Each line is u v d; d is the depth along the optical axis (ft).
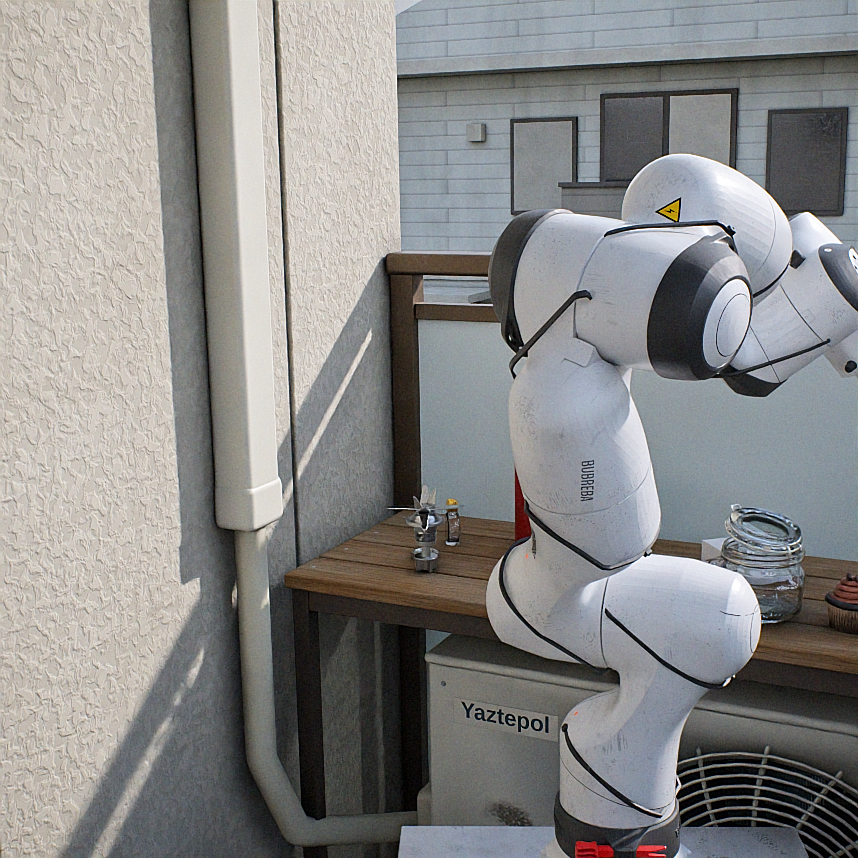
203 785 5.407
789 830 4.671
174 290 4.980
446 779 5.711
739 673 4.826
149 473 4.924
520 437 3.253
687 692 3.688
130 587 4.871
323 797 5.908
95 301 4.574
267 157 5.494
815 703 5.033
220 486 5.281
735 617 3.593
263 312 5.212
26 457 4.320
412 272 6.438
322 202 5.930
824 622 4.952
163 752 5.136
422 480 6.760
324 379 6.065
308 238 5.843
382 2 6.303
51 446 4.425
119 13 4.577
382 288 6.522
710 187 3.291
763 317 4.234
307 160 5.786
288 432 5.810
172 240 4.946
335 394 6.170
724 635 3.577
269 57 5.452
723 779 5.449
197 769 5.359
